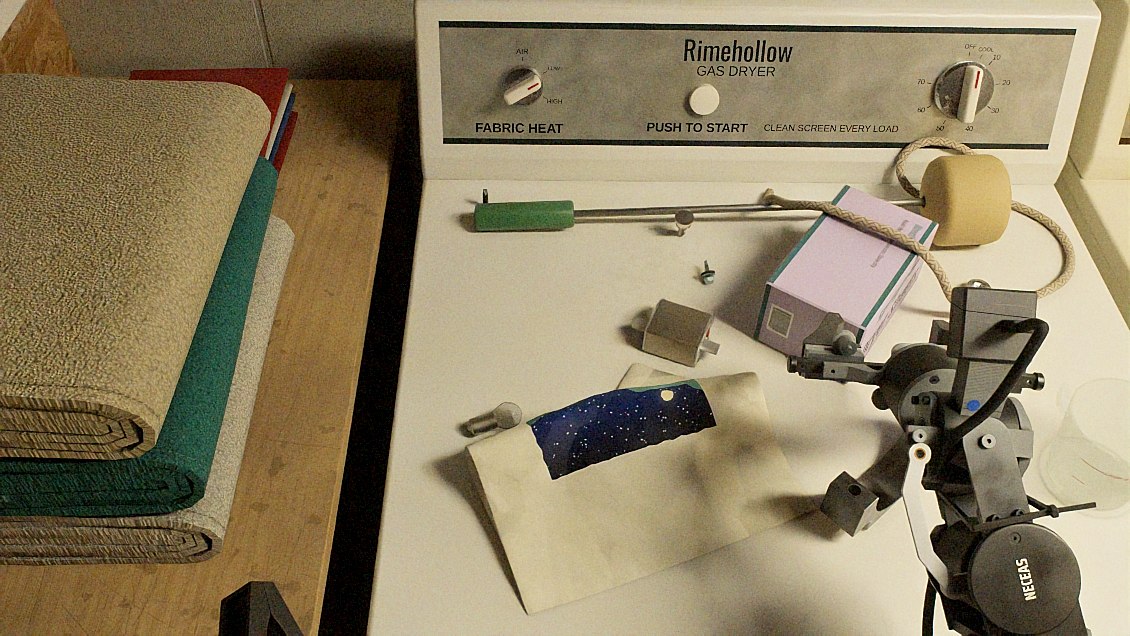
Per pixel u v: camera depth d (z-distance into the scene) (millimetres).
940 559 636
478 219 1013
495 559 783
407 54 1241
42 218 730
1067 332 954
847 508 768
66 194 748
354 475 1239
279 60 1246
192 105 825
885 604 764
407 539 793
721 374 911
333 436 876
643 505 794
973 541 603
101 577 782
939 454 602
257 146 847
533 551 774
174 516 745
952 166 983
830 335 754
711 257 1013
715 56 1020
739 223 1048
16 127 800
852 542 799
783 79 1031
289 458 860
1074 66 1030
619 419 816
